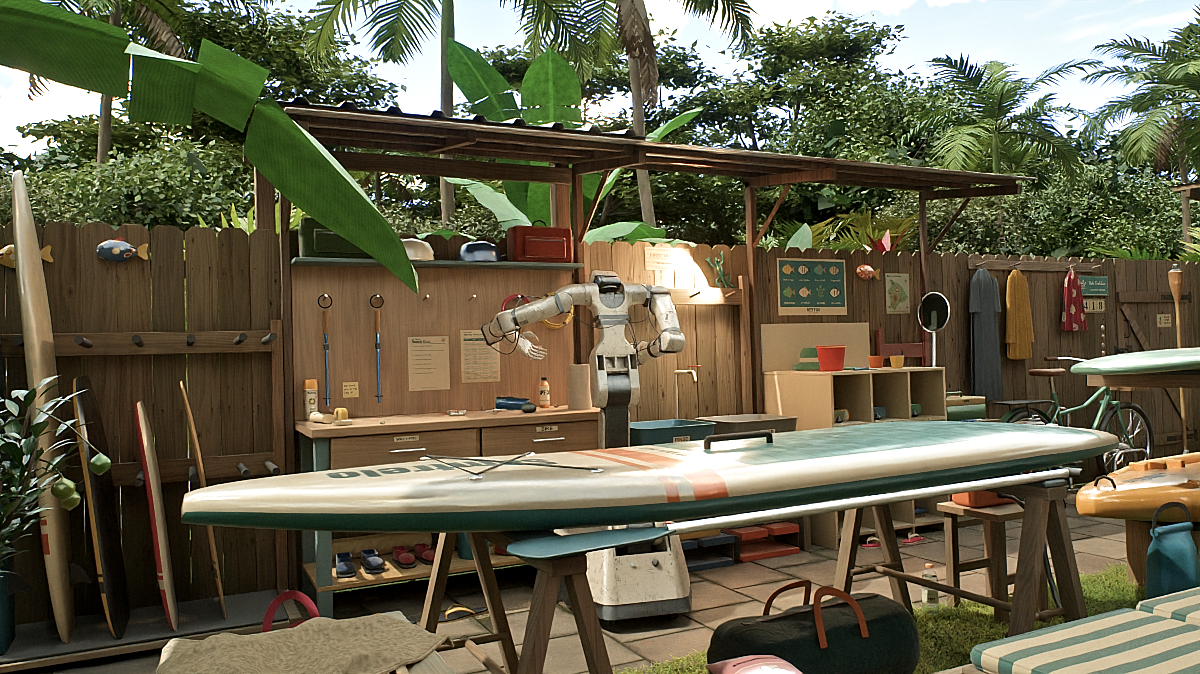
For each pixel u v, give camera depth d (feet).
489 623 12.120
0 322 12.098
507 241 15.169
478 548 8.960
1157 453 23.709
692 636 11.312
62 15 4.778
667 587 11.737
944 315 19.420
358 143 14.080
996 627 11.291
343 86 108.151
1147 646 7.134
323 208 6.154
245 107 5.624
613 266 16.417
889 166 15.992
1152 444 21.531
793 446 8.791
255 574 13.466
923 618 11.596
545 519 6.802
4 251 12.037
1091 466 22.460
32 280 10.817
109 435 12.642
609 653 10.772
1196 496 11.879
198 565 13.112
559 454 8.682
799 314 18.342
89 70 5.460
